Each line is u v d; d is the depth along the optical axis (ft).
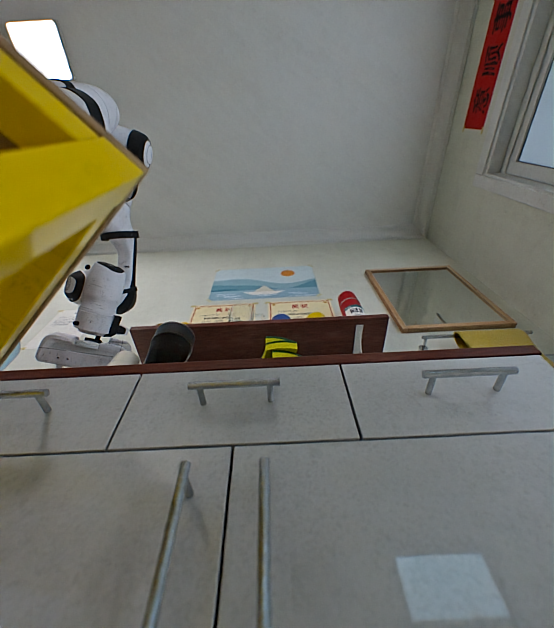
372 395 1.454
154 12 5.143
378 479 1.127
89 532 1.026
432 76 5.679
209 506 1.076
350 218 7.058
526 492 1.066
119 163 0.786
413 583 0.878
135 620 0.841
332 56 5.496
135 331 3.566
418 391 1.461
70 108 0.785
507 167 4.830
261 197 6.771
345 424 1.328
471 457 1.180
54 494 1.136
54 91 0.768
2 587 0.914
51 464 1.237
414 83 5.730
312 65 5.559
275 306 4.885
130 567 0.941
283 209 6.920
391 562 0.921
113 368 1.697
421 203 6.820
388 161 6.433
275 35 5.329
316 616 0.831
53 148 0.613
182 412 1.423
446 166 6.093
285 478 1.146
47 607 0.872
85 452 1.287
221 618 0.836
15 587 0.913
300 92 5.770
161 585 0.798
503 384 1.473
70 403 1.500
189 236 7.180
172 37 5.317
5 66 0.681
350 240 7.075
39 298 0.955
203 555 0.957
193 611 0.850
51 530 1.036
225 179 6.559
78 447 1.295
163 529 1.023
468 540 0.958
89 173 0.654
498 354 1.647
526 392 1.427
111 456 1.254
